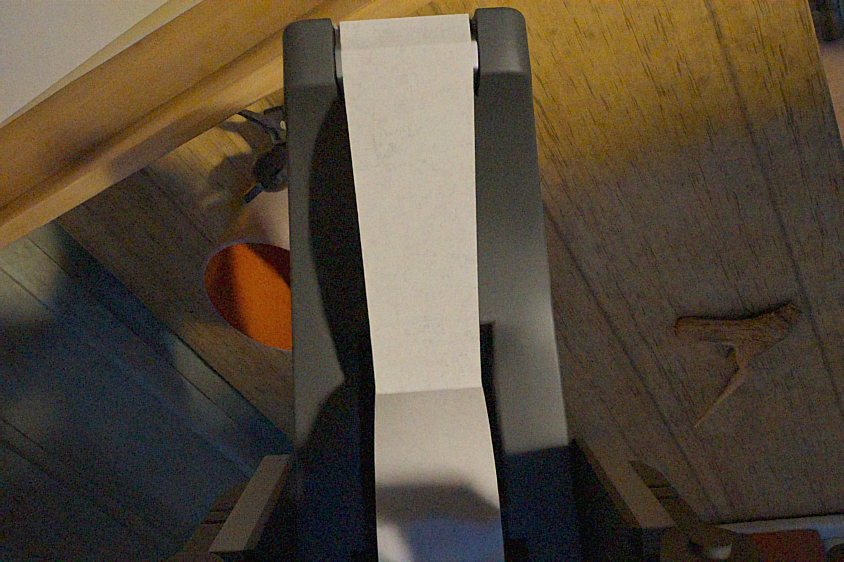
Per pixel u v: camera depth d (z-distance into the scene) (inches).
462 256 4.17
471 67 3.66
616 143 12.48
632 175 12.87
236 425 21.56
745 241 13.37
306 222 4.64
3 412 15.85
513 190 4.57
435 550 3.82
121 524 16.94
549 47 11.51
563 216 13.85
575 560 4.57
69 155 11.88
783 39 10.66
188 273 17.48
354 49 3.64
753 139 11.89
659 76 11.46
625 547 3.67
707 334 14.65
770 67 10.99
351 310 4.88
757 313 14.56
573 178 13.19
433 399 4.37
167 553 17.89
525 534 4.62
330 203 4.56
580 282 14.98
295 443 4.77
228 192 15.27
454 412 4.26
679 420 17.51
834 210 12.51
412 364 4.43
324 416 4.80
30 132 11.70
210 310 18.35
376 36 3.67
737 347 14.71
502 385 4.85
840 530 18.58
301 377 4.86
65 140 11.66
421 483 3.94
